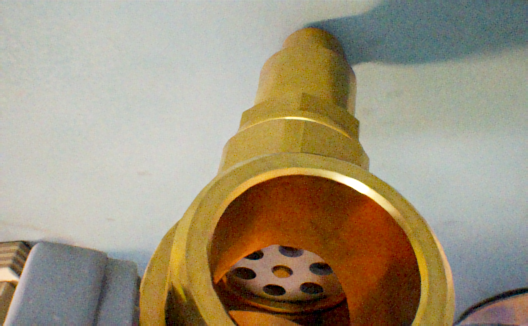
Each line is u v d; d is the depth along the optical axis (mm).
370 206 81
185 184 184
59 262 60
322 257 93
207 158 174
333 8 132
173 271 70
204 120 162
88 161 182
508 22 128
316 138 105
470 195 170
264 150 104
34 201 201
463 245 187
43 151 181
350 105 121
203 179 181
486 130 151
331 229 88
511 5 125
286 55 124
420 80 143
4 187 198
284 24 136
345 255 90
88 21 143
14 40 151
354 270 90
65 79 158
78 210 202
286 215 87
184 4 136
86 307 56
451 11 128
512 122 148
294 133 104
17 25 147
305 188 83
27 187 196
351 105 122
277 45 141
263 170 79
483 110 147
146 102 160
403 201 80
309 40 131
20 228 215
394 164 165
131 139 172
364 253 86
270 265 102
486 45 133
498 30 130
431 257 75
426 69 140
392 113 151
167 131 167
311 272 102
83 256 62
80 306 55
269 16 135
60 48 151
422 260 75
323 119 109
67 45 150
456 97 145
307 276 103
